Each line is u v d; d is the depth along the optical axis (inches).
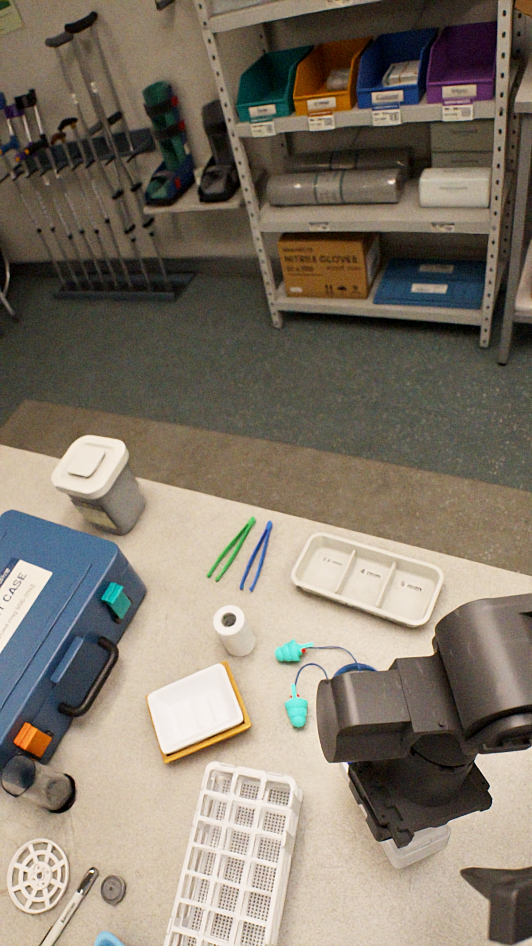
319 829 25.27
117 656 31.86
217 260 111.54
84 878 26.86
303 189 78.21
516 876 9.71
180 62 82.46
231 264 110.67
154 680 32.46
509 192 69.39
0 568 34.68
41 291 136.31
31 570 33.71
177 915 25.04
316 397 85.25
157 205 95.34
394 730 14.01
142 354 106.42
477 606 12.75
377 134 77.65
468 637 12.58
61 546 34.04
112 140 91.49
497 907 7.33
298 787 25.24
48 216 114.92
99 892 26.71
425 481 70.63
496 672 11.81
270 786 25.62
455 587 29.64
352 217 75.23
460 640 12.73
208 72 81.84
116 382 103.97
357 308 86.08
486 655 12.11
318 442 80.09
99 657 33.20
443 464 71.15
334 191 76.00
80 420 100.96
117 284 119.99
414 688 13.93
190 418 91.71
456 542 64.56
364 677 14.22
